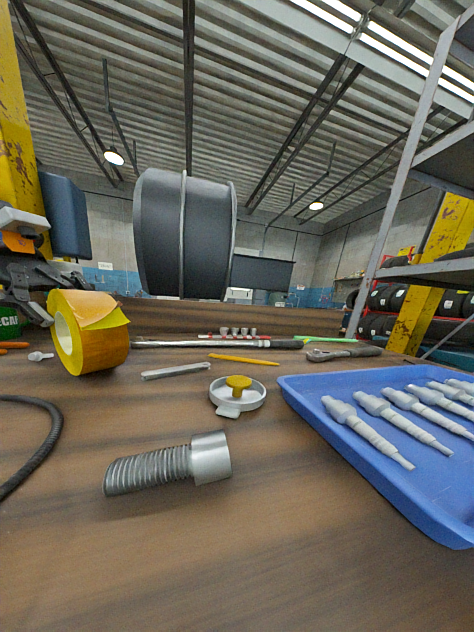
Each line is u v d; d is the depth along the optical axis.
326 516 0.094
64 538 0.079
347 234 5.277
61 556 0.074
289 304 6.851
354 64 2.094
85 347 0.182
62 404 0.168
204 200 0.797
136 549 0.077
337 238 5.633
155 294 0.957
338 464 0.126
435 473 0.121
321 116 2.295
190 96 2.171
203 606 0.064
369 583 0.072
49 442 0.121
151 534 0.082
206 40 1.983
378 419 0.176
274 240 5.956
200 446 0.104
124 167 4.128
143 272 0.845
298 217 5.892
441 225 0.853
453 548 0.082
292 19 1.456
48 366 0.245
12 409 0.157
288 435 0.149
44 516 0.086
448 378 0.276
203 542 0.081
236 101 2.557
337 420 0.161
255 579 0.071
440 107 2.440
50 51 2.146
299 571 0.074
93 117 2.971
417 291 0.934
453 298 2.558
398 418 0.161
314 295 6.570
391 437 0.152
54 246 0.567
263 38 1.918
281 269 1.354
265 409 0.183
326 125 2.801
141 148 3.545
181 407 0.176
